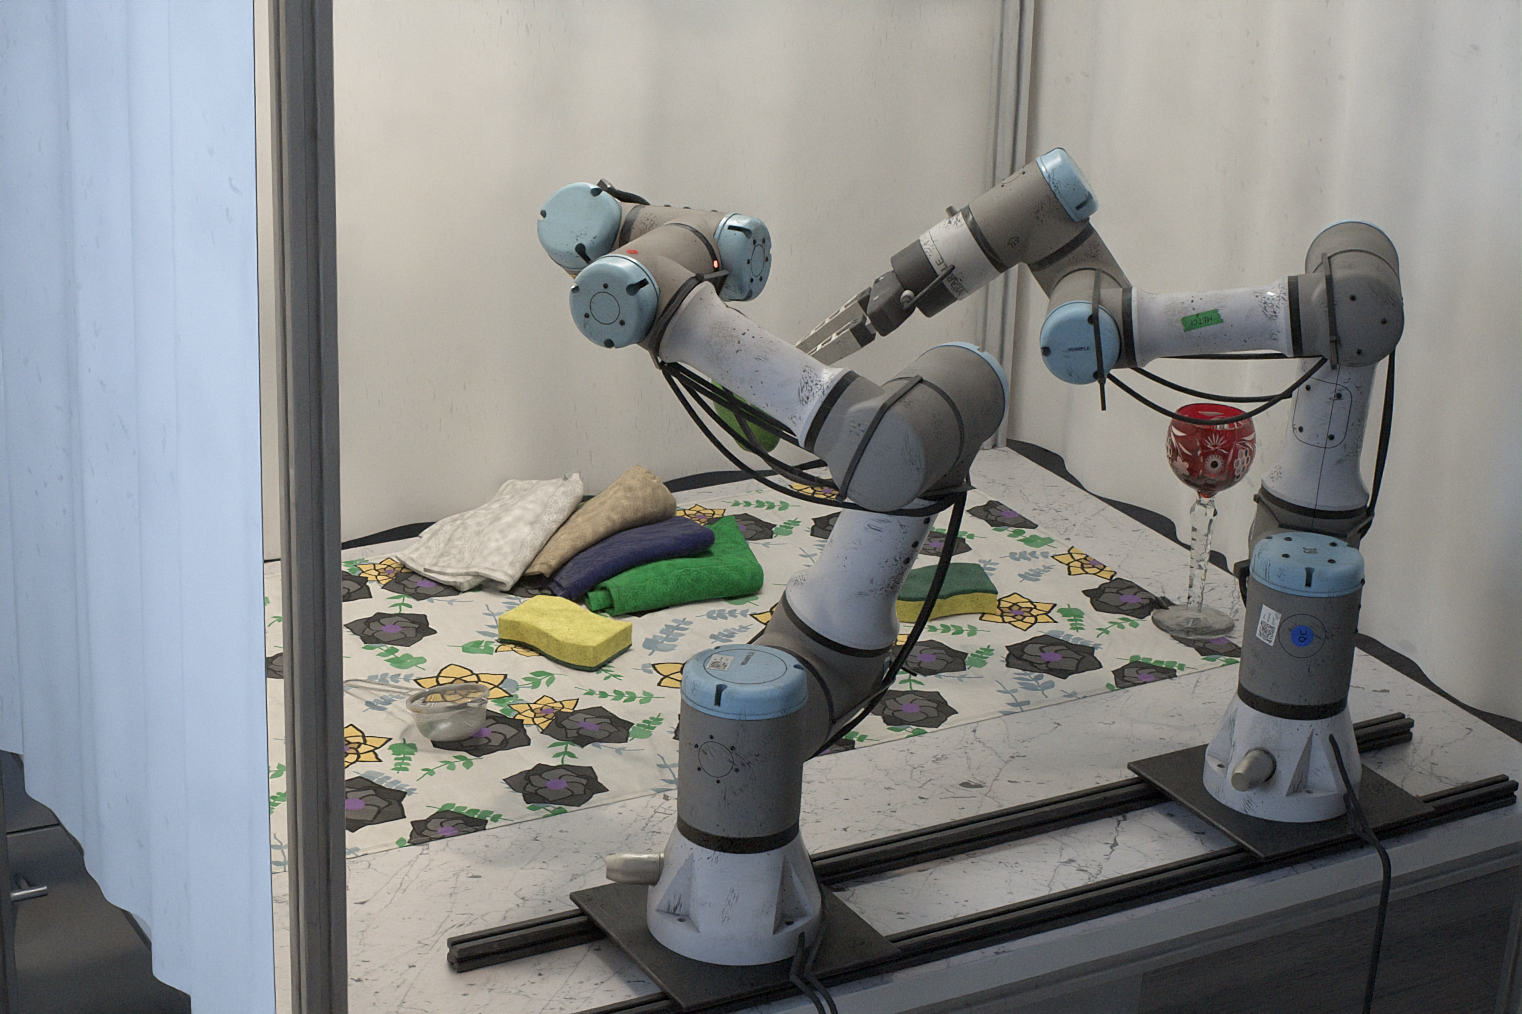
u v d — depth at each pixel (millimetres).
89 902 3101
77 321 2078
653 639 2691
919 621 2141
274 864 2309
